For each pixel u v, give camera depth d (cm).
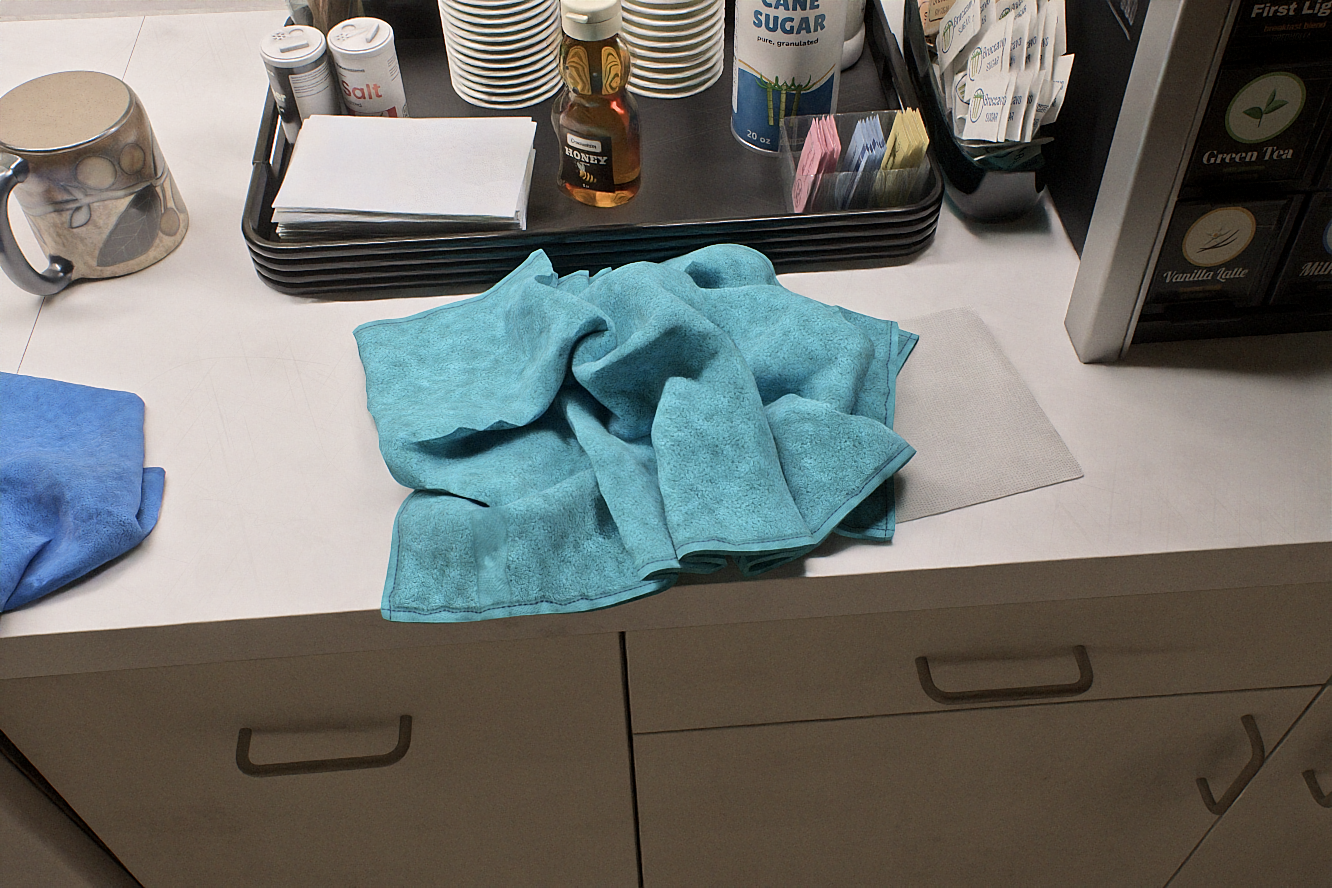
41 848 84.3
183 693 75.0
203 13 105.3
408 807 89.5
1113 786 96.0
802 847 100.9
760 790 91.9
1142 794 97.5
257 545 69.1
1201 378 76.2
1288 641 80.3
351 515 70.4
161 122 95.3
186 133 94.3
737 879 105.1
